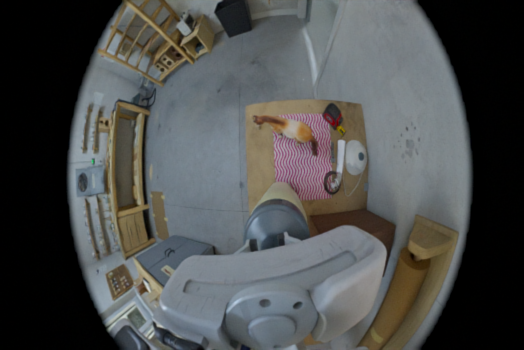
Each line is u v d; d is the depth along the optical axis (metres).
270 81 1.185
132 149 1.418
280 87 1.174
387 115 0.252
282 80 1.167
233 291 0.066
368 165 0.405
